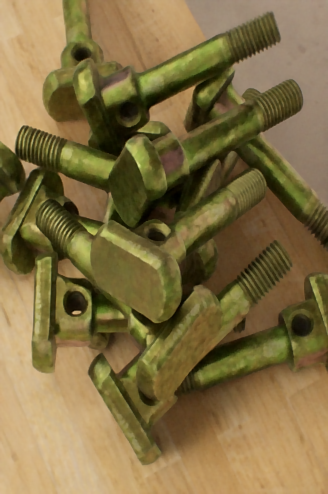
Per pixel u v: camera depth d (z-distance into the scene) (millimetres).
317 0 511
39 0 505
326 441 414
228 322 401
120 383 394
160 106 480
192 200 414
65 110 469
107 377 392
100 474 406
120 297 383
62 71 464
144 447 394
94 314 410
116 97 426
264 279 402
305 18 506
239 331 414
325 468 409
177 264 373
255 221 456
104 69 464
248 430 415
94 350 428
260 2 509
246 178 419
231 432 415
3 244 430
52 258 412
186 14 504
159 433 414
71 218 415
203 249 428
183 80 427
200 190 416
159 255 371
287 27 503
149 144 393
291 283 443
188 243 392
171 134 407
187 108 480
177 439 413
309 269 446
